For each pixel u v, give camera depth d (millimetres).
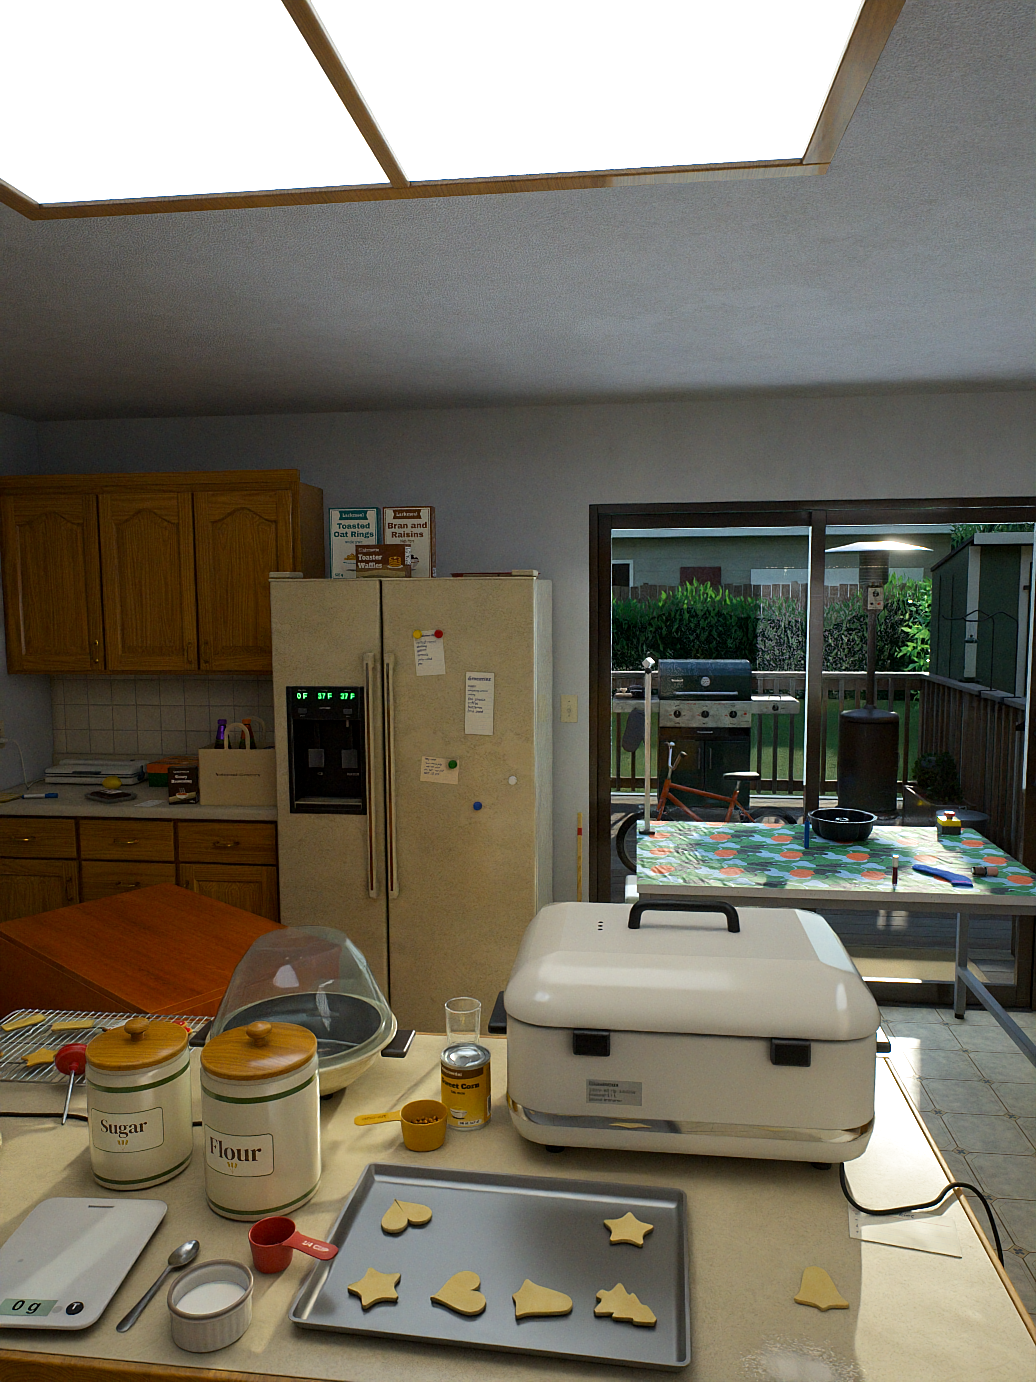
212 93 1263
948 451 3781
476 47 1160
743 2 1075
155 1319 1087
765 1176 1342
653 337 2884
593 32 1130
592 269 2265
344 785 3518
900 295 2485
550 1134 1354
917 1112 1502
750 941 1432
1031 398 3725
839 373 3390
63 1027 1762
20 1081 1586
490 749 3329
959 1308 1095
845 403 3810
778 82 1246
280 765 3427
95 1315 1069
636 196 1844
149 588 3899
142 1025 1353
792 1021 1293
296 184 1548
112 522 3889
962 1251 1188
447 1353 1036
